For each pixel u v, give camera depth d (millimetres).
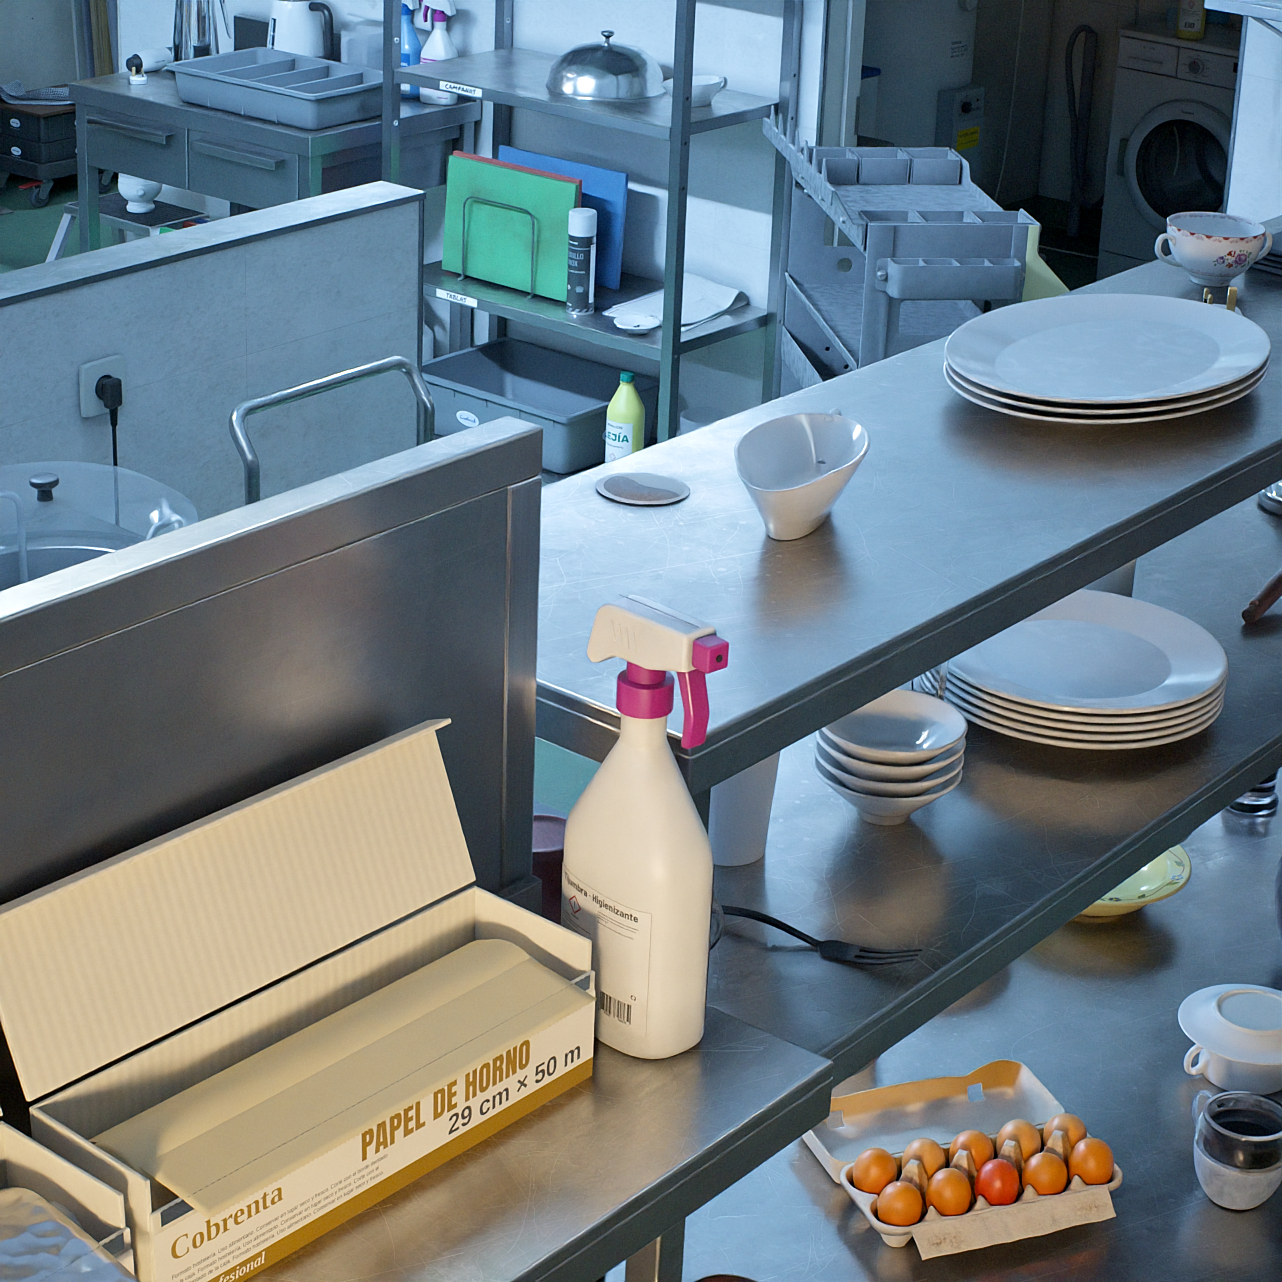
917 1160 2322
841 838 2098
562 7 6262
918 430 2101
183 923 1366
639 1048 1512
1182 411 2113
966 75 7659
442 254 6766
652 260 6320
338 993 1450
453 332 6744
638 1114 1467
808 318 5765
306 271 4275
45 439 3943
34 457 3936
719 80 5855
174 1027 1357
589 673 1649
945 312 5574
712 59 6021
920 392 2190
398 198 4389
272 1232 1319
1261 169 5212
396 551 1462
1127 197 8318
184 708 1366
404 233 4431
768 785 2030
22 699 1275
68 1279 1199
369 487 1430
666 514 1907
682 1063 1517
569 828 1510
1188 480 2020
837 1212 2334
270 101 6186
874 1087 2523
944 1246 2259
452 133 6497
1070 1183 2351
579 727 1624
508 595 1552
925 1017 1916
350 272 4356
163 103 6391
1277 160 5183
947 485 1986
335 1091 1349
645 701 1452
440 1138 1407
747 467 1883
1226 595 2598
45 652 1277
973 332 2238
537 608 1576
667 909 1473
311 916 1428
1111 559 1936
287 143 6144
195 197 7323
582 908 1511
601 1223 1375
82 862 1339
